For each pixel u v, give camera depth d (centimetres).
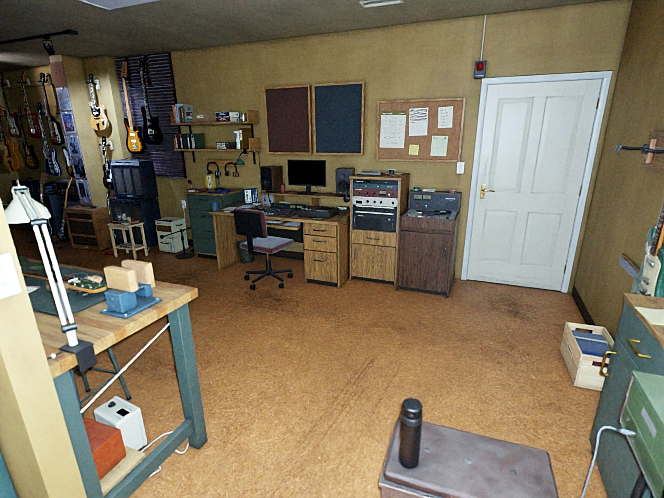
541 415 219.8
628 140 276.2
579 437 203.8
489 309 351.0
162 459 176.0
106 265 480.7
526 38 335.6
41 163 636.9
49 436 117.9
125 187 520.7
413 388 244.1
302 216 401.5
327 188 451.3
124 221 510.0
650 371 138.1
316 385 248.0
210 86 470.7
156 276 441.6
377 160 416.7
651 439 100.2
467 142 378.6
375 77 393.5
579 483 177.3
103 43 433.3
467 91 365.3
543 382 248.6
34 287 177.2
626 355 160.1
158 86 496.6
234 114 455.6
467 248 409.6
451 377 254.6
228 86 461.2
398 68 382.6
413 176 408.7
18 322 106.3
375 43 383.9
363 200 391.2
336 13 333.4
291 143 446.3
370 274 412.4
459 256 415.3
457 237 410.1
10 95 616.1
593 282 318.5
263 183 457.6
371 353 283.2
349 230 412.7
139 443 196.2
